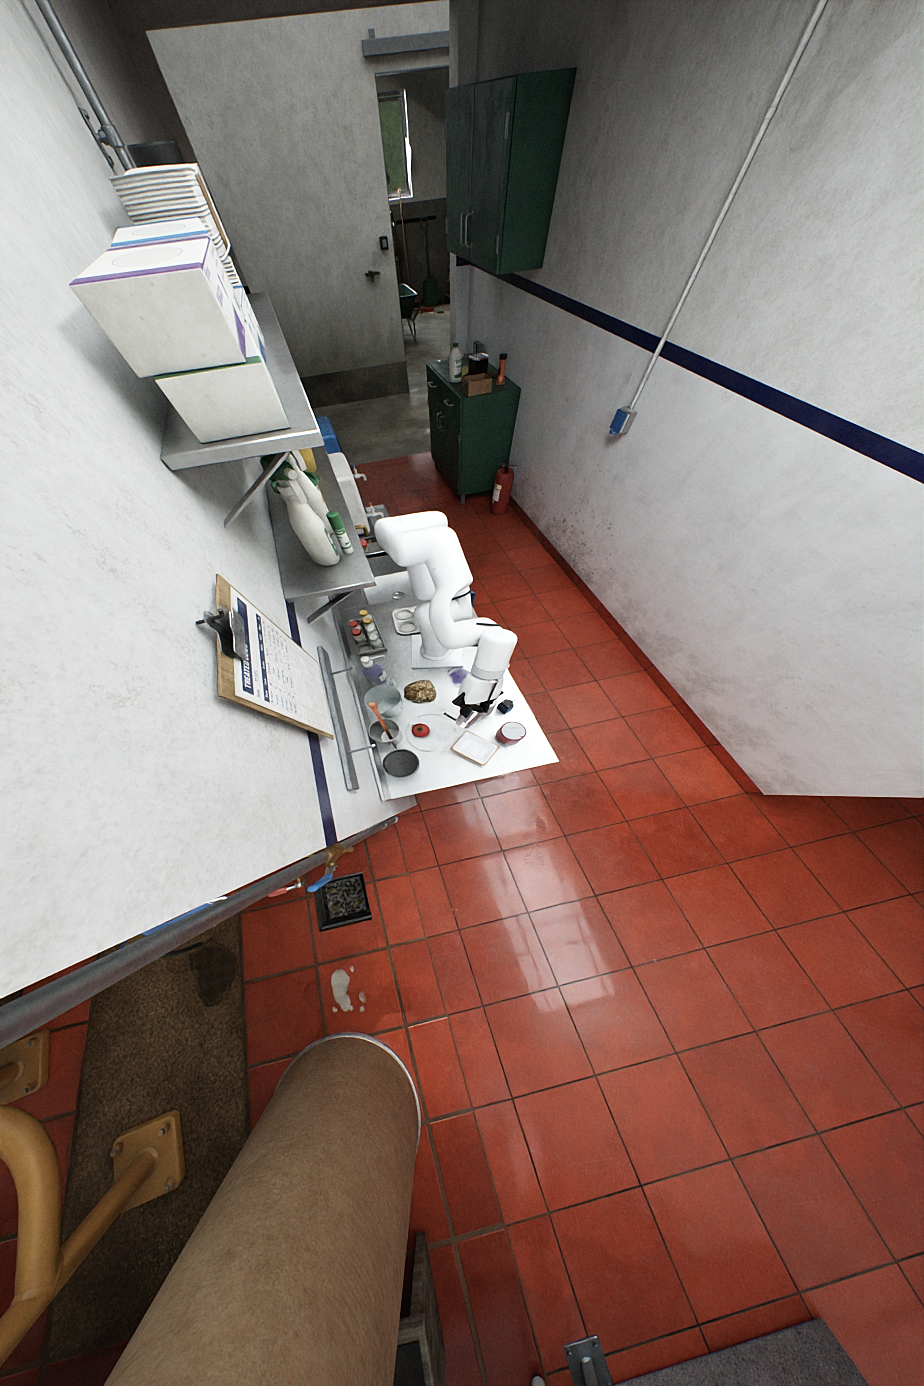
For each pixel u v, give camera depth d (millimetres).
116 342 316
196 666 321
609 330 1486
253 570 577
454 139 1634
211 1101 1251
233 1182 860
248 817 314
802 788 1396
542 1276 1022
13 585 186
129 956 244
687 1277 1006
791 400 1009
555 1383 936
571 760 1809
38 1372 993
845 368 888
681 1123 1156
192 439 412
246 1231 734
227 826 282
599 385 1638
